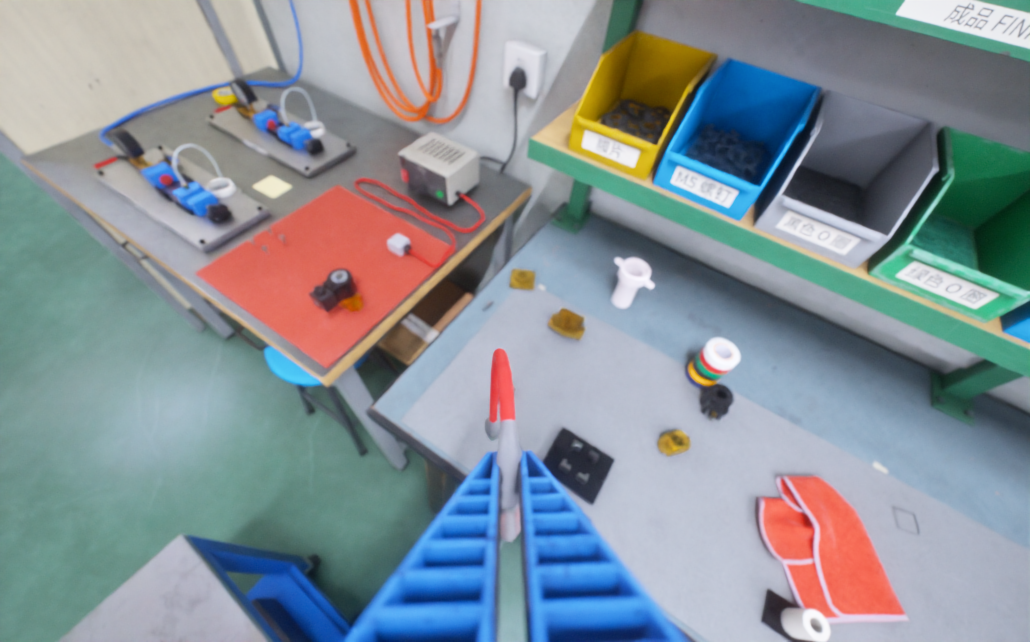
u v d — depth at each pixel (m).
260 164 0.992
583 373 0.715
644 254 0.913
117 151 0.923
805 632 0.478
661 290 0.852
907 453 0.677
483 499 0.117
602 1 0.698
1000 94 0.489
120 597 0.611
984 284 0.424
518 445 0.143
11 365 1.455
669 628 0.072
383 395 0.664
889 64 0.523
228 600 0.619
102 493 1.240
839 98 0.538
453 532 0.107
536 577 0.085
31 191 1.981
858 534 0.576
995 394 0.785
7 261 1.722
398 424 0.636
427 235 0.889
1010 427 0.723
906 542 0.591
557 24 0.764
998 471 0.671
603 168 0.571
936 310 0.458
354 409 0.920
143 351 1.529
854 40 0.525
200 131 1.052
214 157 0.993
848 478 0.641
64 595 1.090
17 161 0.969
